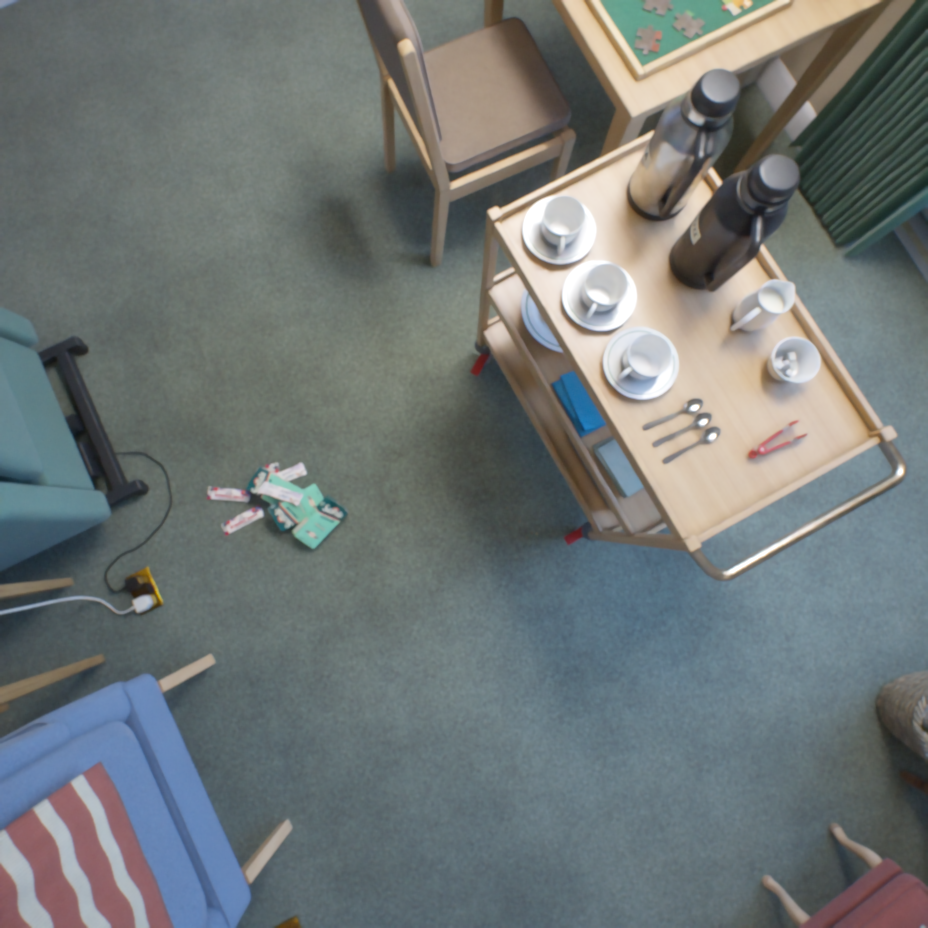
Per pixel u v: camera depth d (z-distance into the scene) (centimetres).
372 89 204.9
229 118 203.8
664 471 101.9
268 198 199.7
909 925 137.5
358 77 205.6
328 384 190.7
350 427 188.8
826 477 185.4
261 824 172.9
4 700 138.8
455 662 178.7
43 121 204.2
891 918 138.7
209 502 185.8
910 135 156.9
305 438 188.4
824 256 195.4
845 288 193.8
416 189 199.7
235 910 139.4
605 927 168.5
